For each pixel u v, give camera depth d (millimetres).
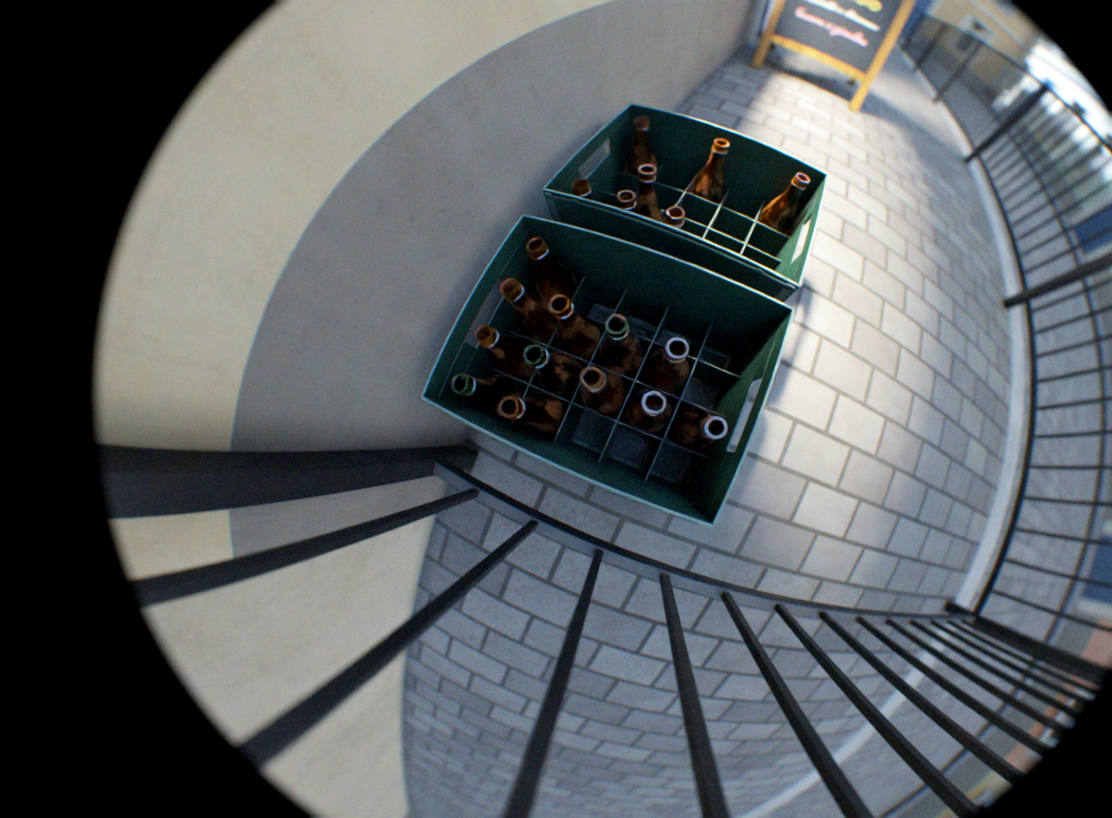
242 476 105
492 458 601
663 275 421
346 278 206
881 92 901
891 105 877
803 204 505
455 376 400
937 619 412
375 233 214
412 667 506
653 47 394
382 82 102
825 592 573
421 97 151
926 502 603
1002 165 1157
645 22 301
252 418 133
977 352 667
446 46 120
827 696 519
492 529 581
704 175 553
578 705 518
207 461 72
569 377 626
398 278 277
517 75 227
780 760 468
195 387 63
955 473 614
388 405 344
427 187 243
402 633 122
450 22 95
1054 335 852
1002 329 689
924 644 288
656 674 541
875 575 578
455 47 129
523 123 306
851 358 646
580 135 443
